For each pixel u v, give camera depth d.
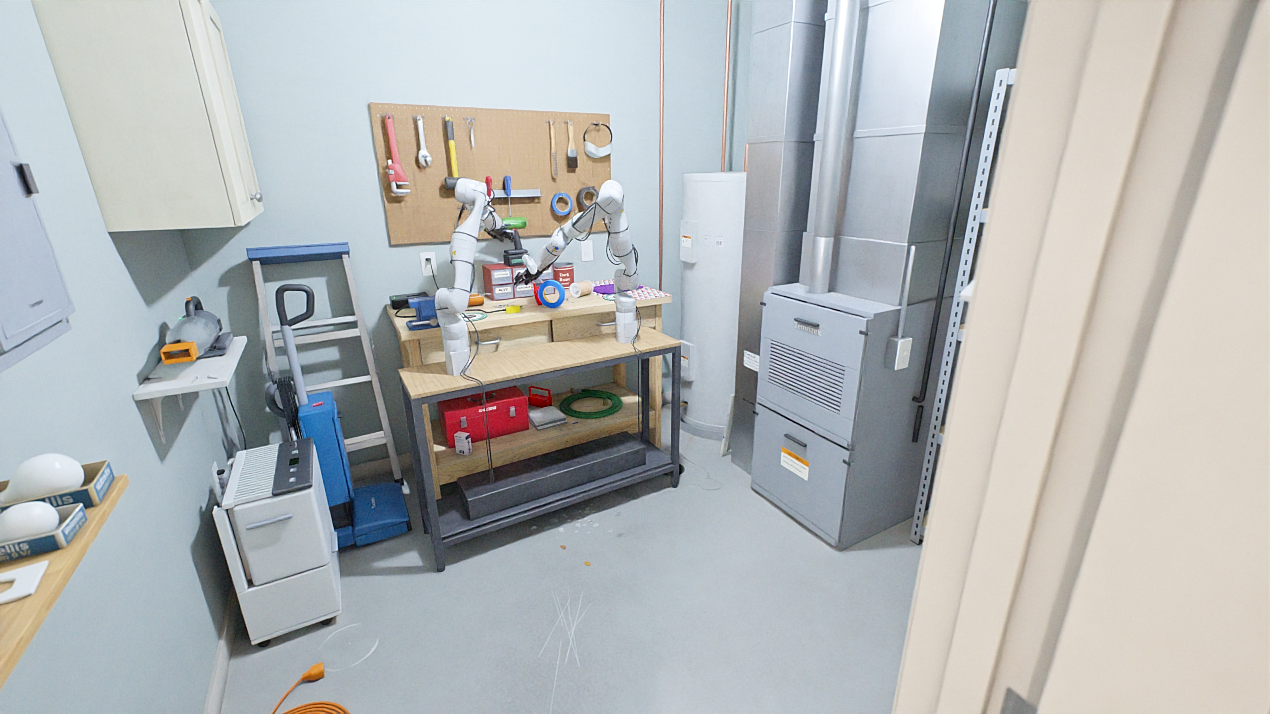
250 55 2.137
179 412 1.763
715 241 2.854
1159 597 0.323
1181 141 0.315
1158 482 0.314
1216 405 0.288
